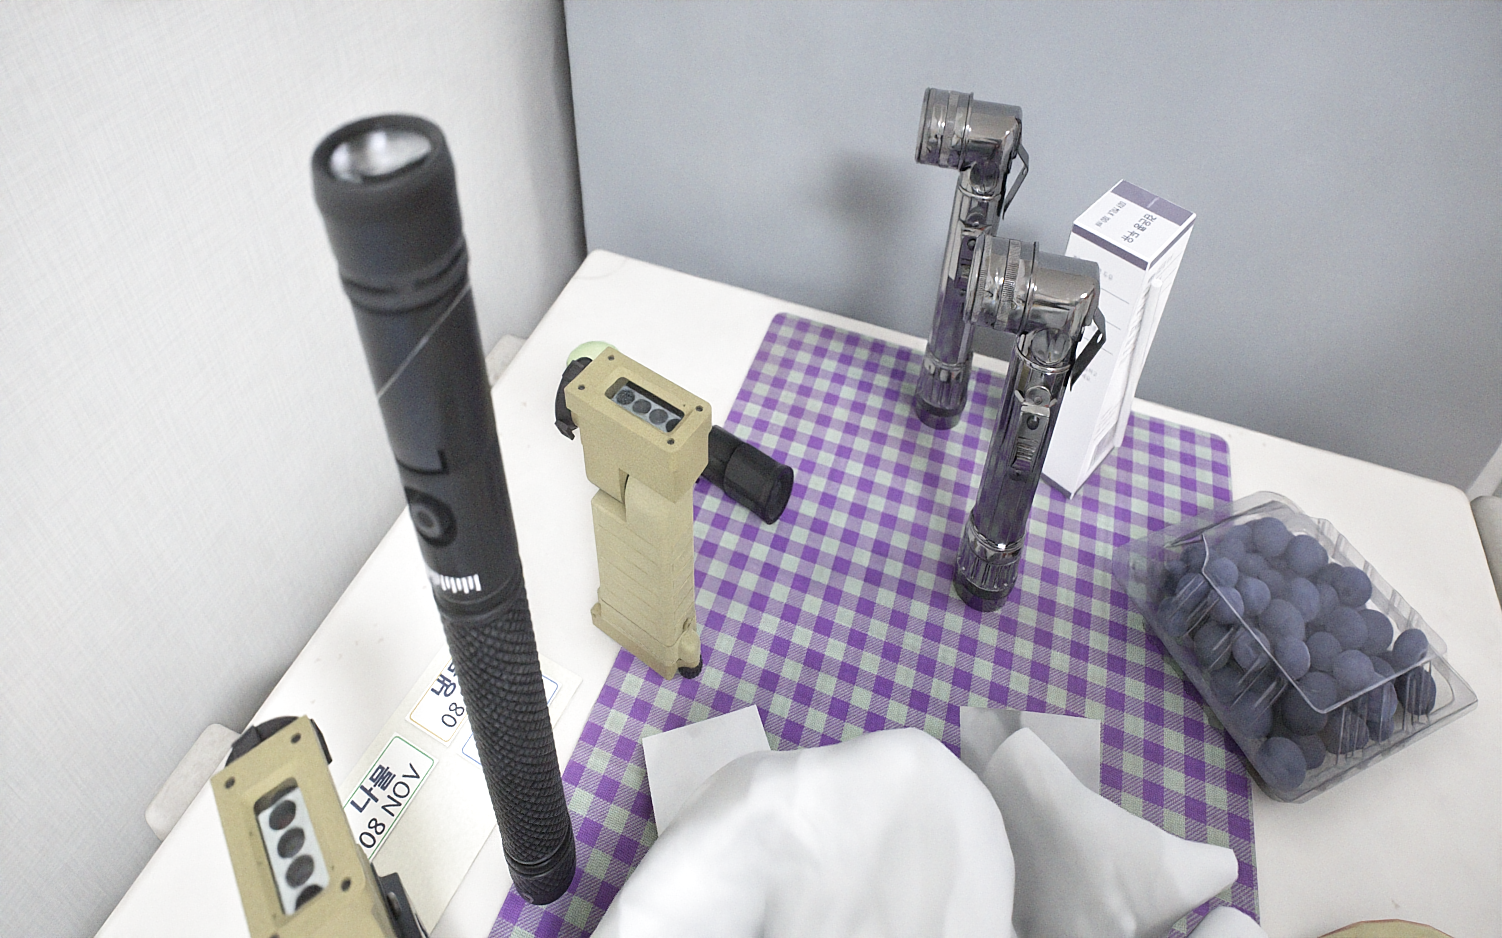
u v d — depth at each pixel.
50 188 0.337
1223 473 0.472
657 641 0.378
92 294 0.362
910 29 0.498
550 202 0.710
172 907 0.331
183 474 0.423
